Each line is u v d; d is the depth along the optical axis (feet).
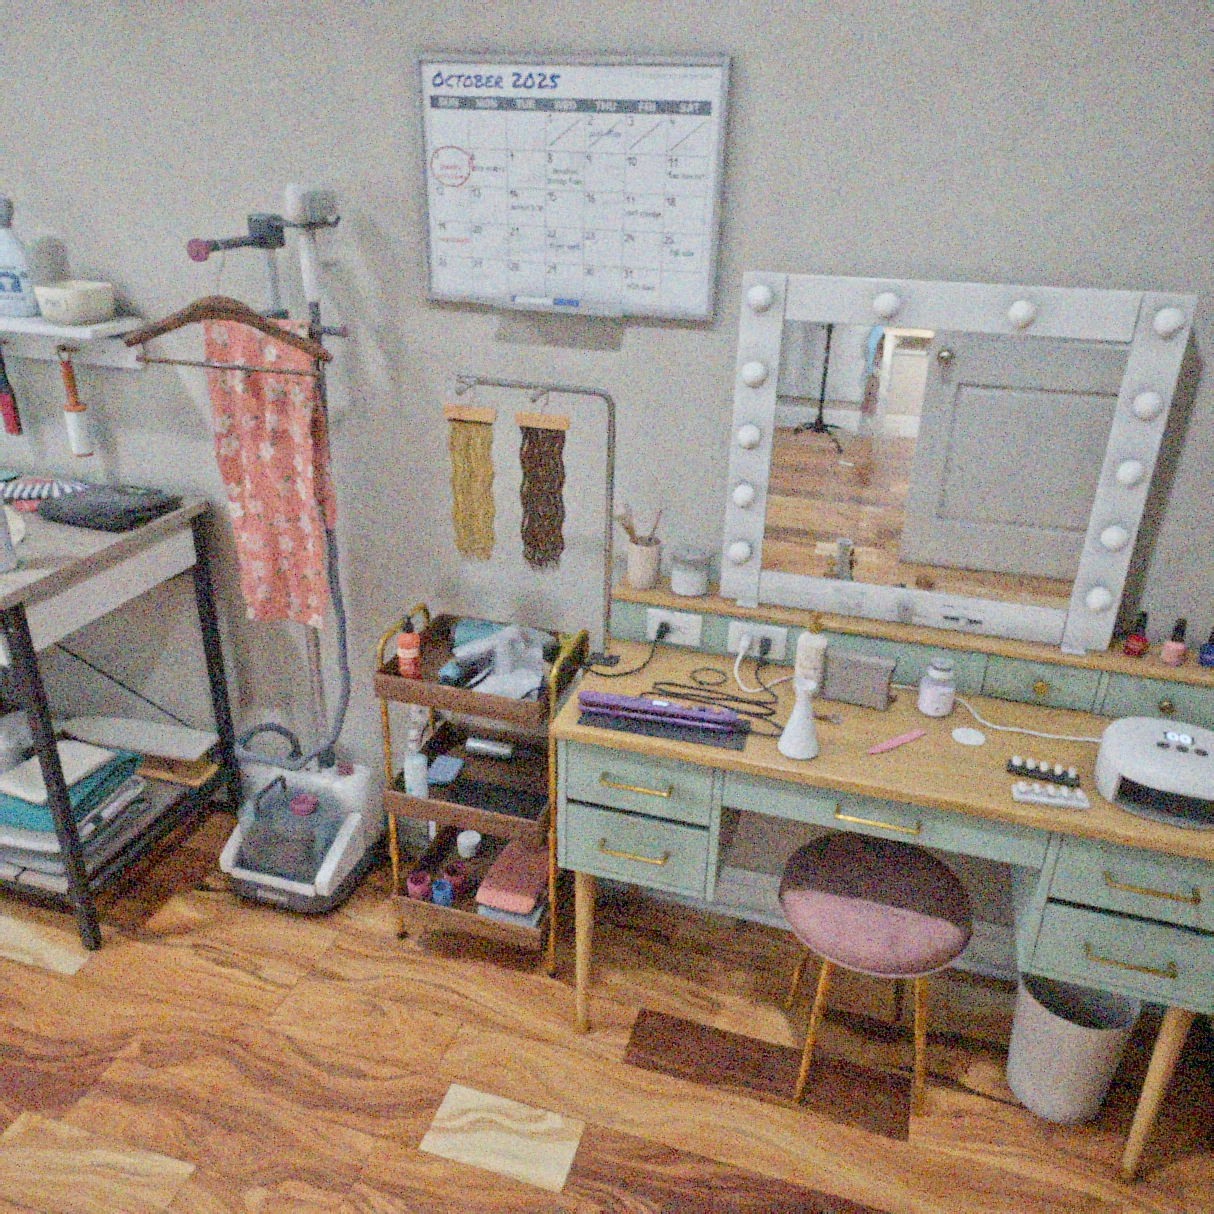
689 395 6.676
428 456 7.434
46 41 7.054
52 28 7.004
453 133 6.419
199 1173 6.109
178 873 8.500
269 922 7.998
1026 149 5.589
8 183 7.585
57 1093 6.593
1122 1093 6.745
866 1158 6.271
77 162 7.347
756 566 6.647
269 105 6.758
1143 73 5.312
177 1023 7.102
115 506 7.424
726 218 6.181
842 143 5.839
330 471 7.136
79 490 7.821
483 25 6.168
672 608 6.791
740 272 6.279
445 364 7.108
